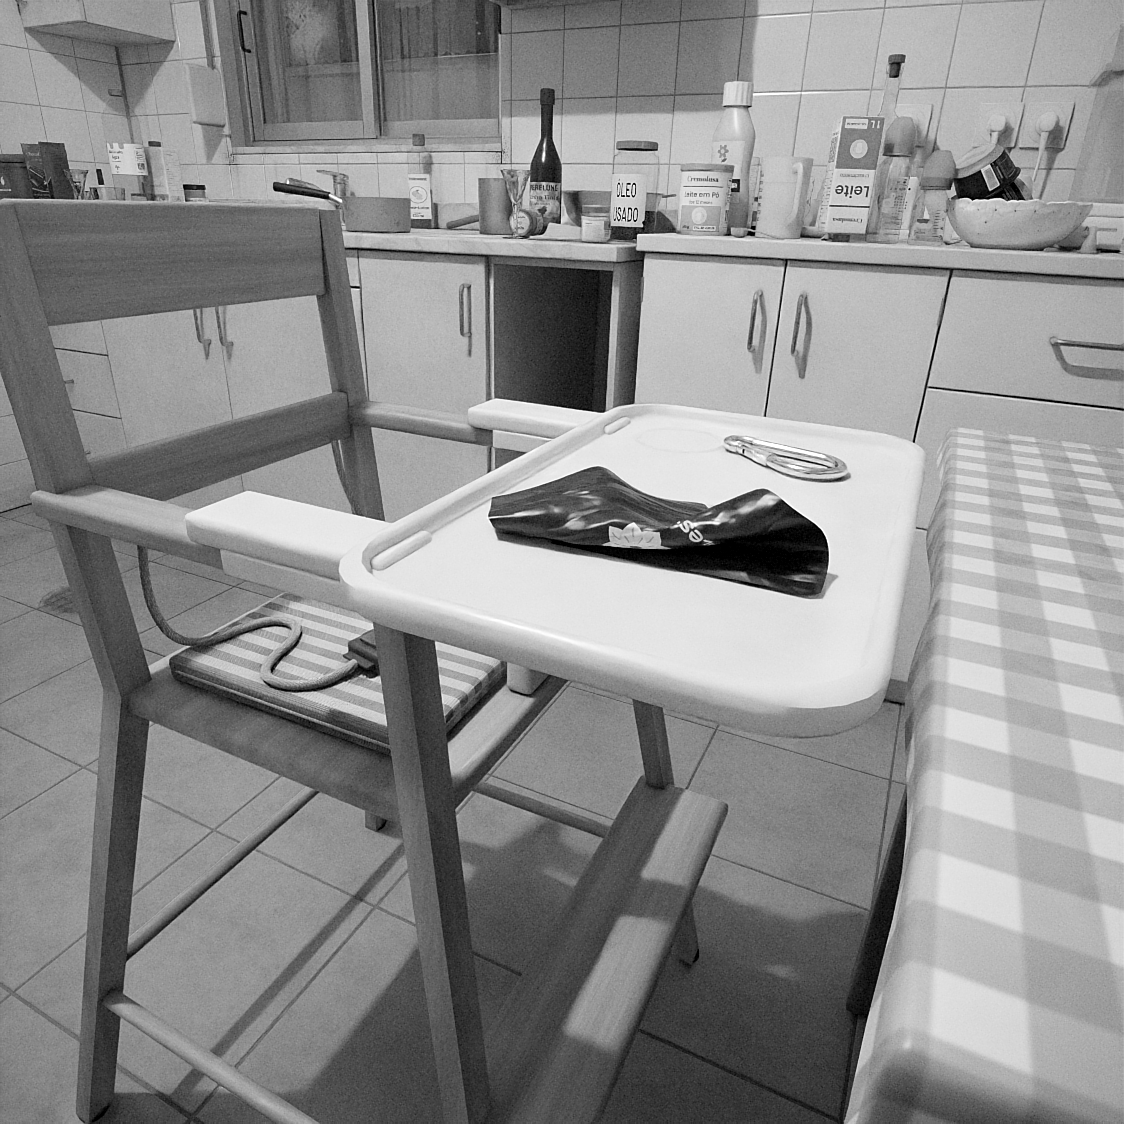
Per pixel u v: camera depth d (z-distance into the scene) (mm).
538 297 1789
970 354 1296
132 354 2143
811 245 1330
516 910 1125
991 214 1271
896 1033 193
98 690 1596
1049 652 363
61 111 2384
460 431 781
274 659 640
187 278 644
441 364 1708
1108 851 247
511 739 616
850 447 687
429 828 487
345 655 640
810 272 1358
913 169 1578
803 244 1335
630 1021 642
